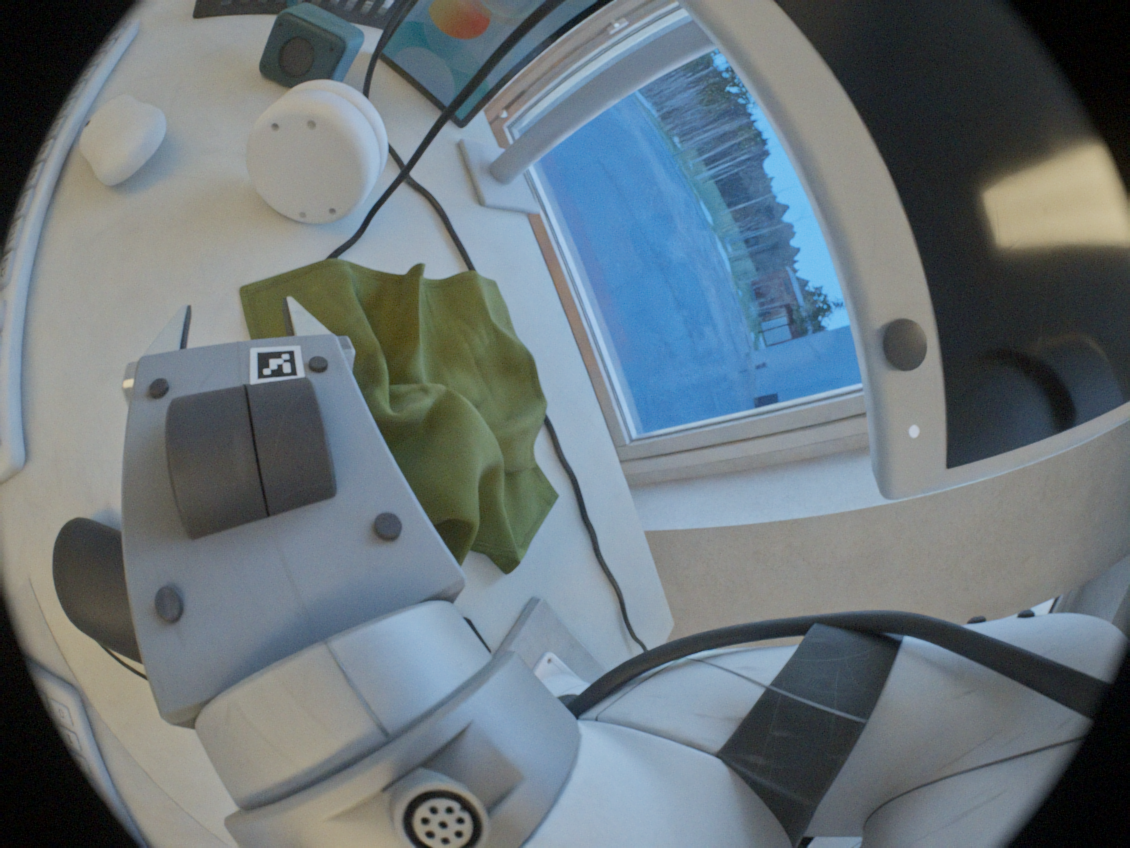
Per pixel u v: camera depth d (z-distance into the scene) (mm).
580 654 288
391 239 232
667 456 849
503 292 323
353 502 62
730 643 70
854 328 62
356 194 159
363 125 125
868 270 50
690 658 73
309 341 84
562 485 337
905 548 375
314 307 169
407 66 231
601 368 890
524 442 290
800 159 51
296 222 168
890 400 56
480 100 275
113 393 64
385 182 230
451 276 267
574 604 315
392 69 231
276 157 114
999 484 242
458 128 306
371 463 71
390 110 233
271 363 70
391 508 67
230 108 101
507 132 779
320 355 84
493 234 325
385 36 130
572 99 245
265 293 151
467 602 231
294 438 51
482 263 307
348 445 70
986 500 262
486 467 238
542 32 203
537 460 317
